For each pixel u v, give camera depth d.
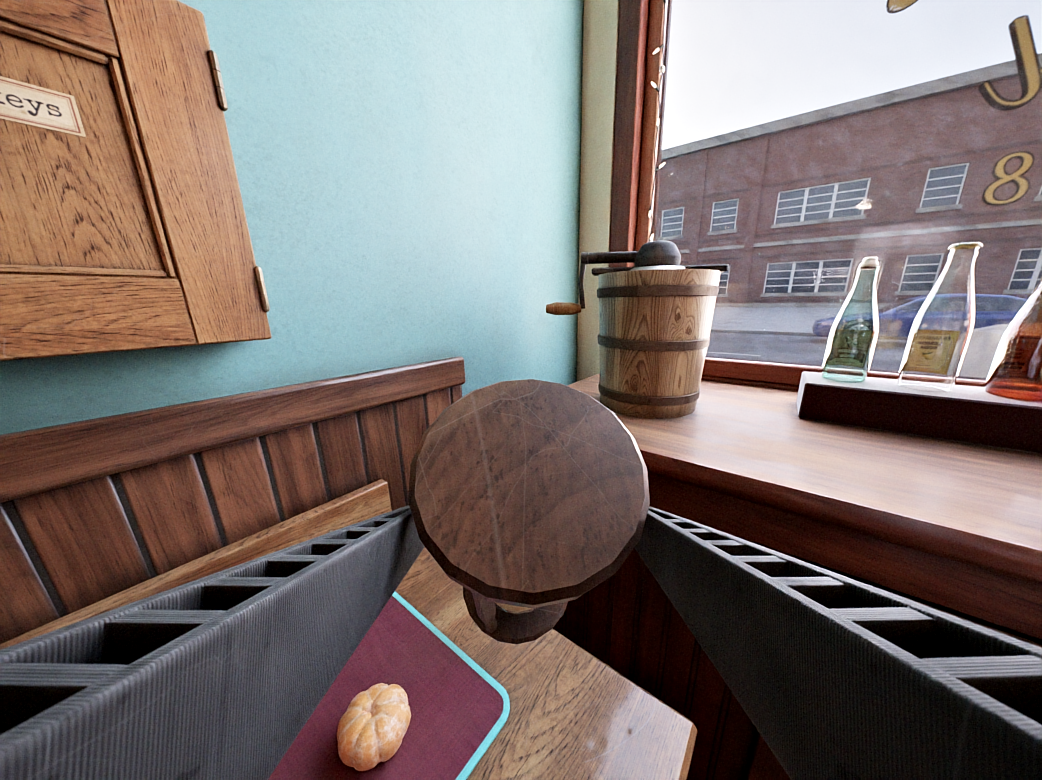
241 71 0.385
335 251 0.494
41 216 0.252
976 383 0.644
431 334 0.649
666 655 0.599
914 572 0.368
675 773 0.280
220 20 0.365
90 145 0.265
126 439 0.344
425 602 0.446
